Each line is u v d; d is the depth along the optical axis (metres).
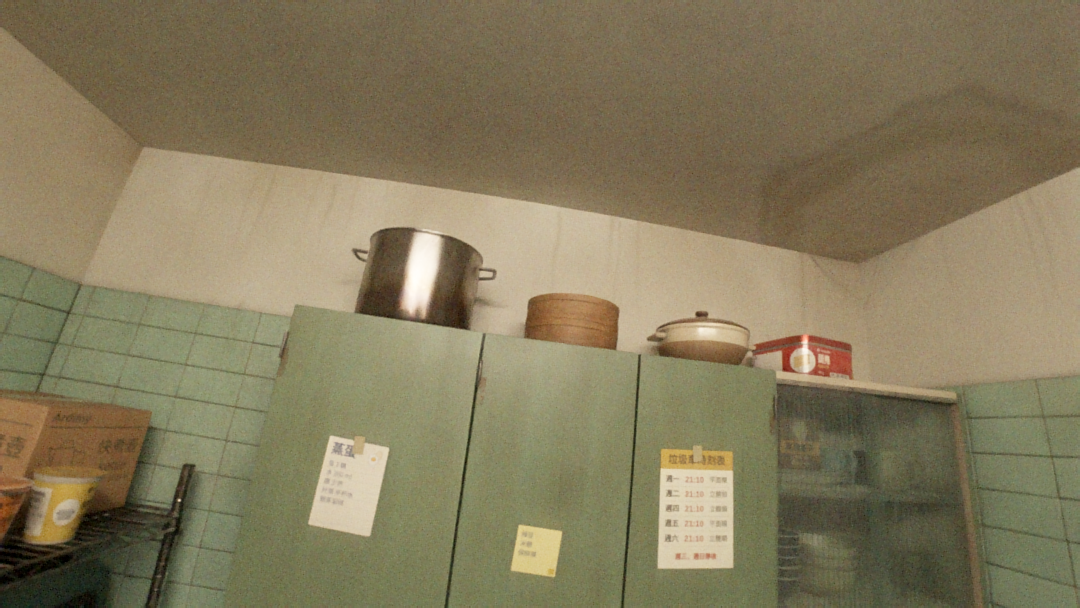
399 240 0.855
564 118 0.871
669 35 0.648
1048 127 0.688
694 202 1.117
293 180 1.148
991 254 0.918
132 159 1.086
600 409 0.782
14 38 0.752
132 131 1.046
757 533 0.751
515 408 0.763
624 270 1.201
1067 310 0.760
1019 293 0.850
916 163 0.838
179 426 0.931
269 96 0.879
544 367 0.791
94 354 0.946
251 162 1.147
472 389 0.763
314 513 0.667
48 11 0.687
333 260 1.099
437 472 0.714
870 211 1.034
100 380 0.932
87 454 0.704
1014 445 0.815
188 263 1.043
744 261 1.265
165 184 1.095
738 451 0.792
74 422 0.676
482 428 0.745
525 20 0.654
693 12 0.604
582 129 0.898
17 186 0.807
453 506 0.701
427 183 1.182
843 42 0.609
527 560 0.690
